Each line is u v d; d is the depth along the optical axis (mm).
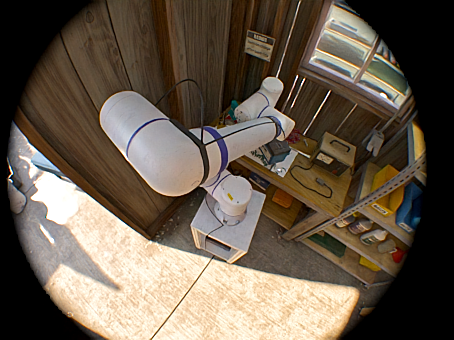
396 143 1061
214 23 993
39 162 1596
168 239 1750
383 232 1121
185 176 335
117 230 1761
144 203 1459
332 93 1142
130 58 715
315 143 1358
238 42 1165
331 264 1679
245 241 1020
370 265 1530
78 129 693
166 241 1738
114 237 1723
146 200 1460
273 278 1606
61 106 588
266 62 1192
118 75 715
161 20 672
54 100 555
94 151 817
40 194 1894
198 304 1470
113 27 583
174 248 1709
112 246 1676
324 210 1113
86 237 1698
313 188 1149
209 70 1221
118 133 372
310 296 1525
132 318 1371
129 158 369
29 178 1990
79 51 537
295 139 1363
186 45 927
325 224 1312
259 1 995
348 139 1282
